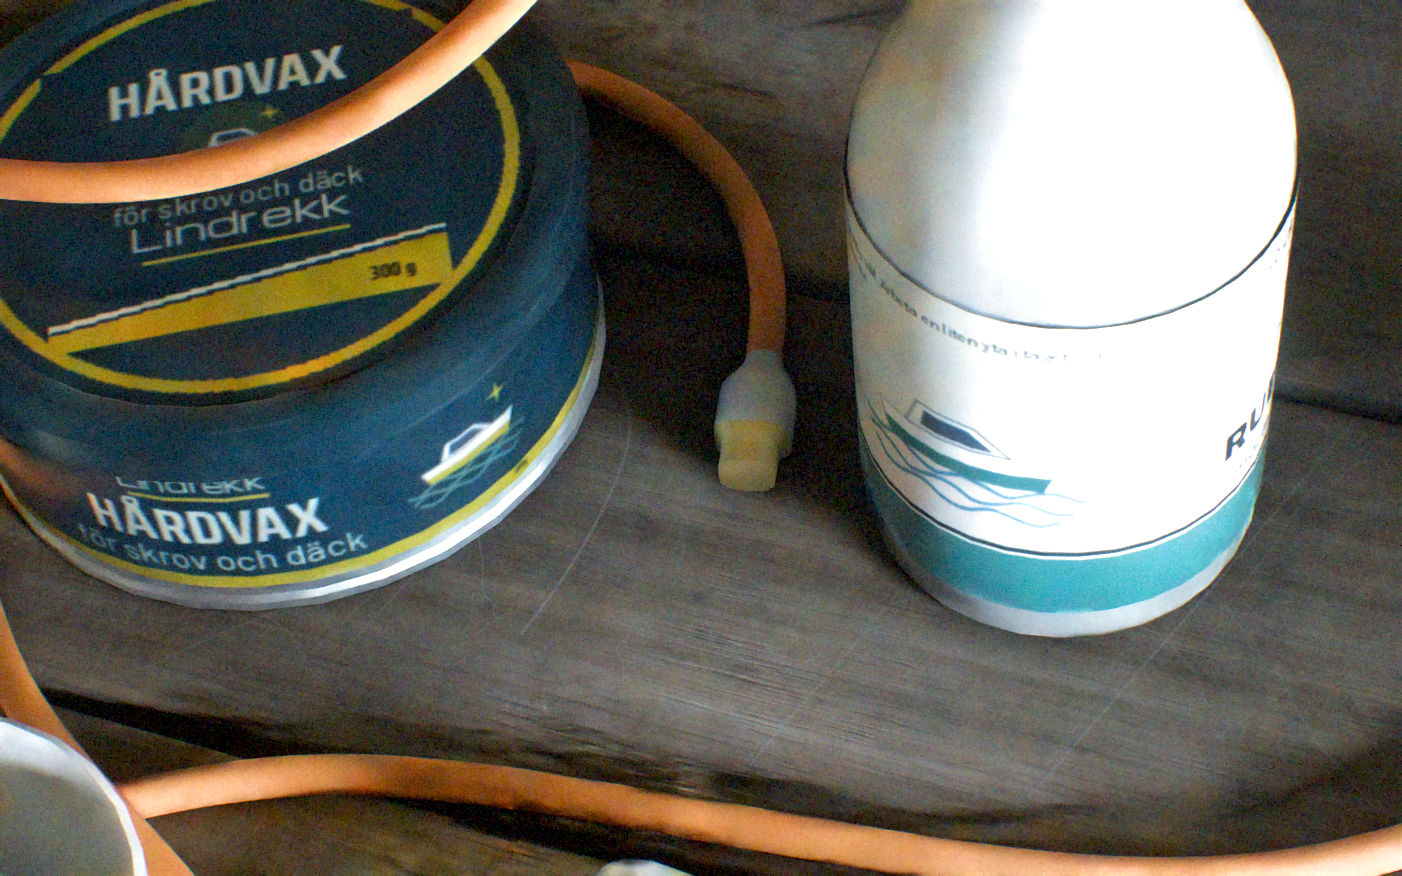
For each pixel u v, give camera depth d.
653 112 0.536
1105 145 0.380
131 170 0.447
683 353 0.505
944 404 0.419
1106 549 0.436
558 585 0.474
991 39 0.379
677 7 0.564
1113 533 0.434
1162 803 0.437
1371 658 0.451
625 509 0.483
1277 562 0.465
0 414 0.448
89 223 0.472
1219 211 0.389
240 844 0.447
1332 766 0.439
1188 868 0.422
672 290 0.515
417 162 0.474
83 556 0.481
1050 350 0.399
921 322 0.408
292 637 0.472
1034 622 0.453
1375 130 0.526
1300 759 0.440
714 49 0.555
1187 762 0.442
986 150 0.385
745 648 0.463
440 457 0.461
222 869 0.444
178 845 0.448
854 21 0.557
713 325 0.509
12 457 0.469
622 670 0.462
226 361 0.449
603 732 0.455
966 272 0.394
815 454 0.488
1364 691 0.447
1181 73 0.380
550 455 0.488
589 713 0.457
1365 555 0.464
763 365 0.486
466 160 0.474
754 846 0.434
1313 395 0.490
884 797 0.442
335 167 0.475
